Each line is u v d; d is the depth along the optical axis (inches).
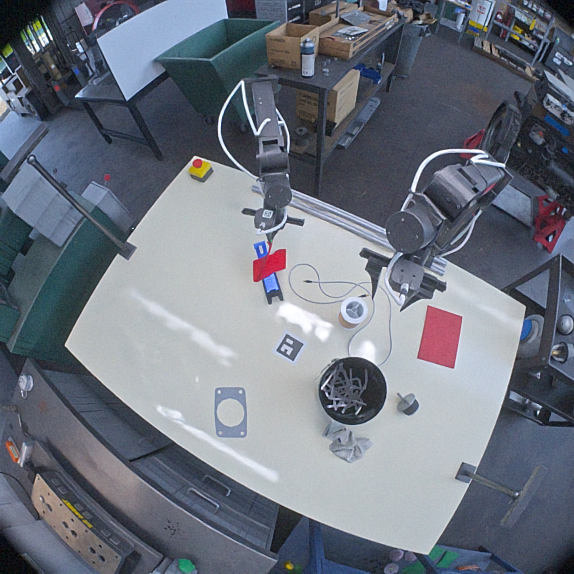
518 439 55.59
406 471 27.38
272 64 47.49
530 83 117.30
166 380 31.42
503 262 72.30
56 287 38.54
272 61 47.84
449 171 13.75
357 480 27.34
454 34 135.79
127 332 33.40
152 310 34.33
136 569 20.58
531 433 55.65
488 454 55.22
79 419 30.38
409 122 91.84
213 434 29.37
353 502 26.45
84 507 22.34
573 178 49.06
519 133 54.35
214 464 28.19
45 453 25.37
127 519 25.59
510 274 71.01
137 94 62.11
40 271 36.20
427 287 18.58
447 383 30.56
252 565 24.13
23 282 35.68
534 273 38.29
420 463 27.59
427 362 31.51
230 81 64.62
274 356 32.27
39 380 31.58
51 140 101.62
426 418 29.34
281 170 24.89
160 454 38.78
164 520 25.98
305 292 34.70
